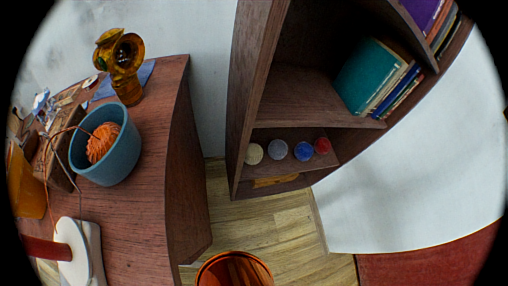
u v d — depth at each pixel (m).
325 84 0.414
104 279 0.070
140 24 0.217
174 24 0.262
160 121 0.214
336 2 0.238
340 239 0.689
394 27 0.160
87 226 0.085
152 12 0.204
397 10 0.076
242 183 0.883
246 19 0.176
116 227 0.120
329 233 0.788
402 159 0.375
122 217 0.130
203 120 0.641
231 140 0.464
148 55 0.310
